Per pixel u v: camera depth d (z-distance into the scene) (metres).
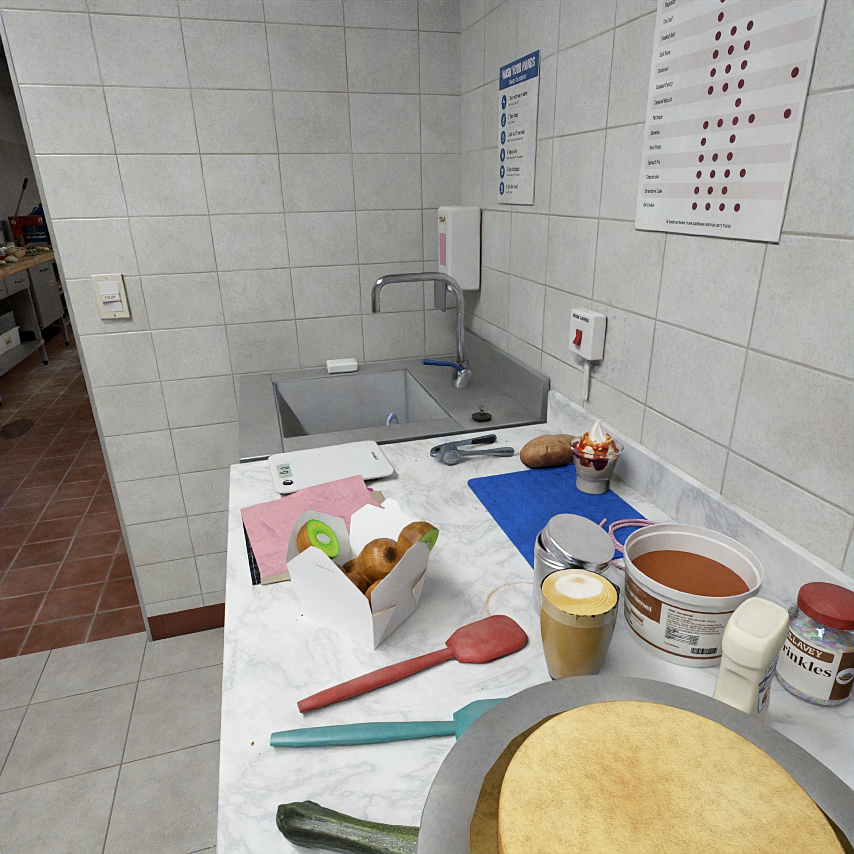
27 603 2.215
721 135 0.799
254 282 1.707
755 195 0.758
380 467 1.131
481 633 0.716
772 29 0.706
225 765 0.570
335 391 1.772
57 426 3.897
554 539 0.708
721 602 0.627
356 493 1.062
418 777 0.555
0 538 2.637
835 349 0.683
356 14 1.547
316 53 1.552
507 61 1.384
